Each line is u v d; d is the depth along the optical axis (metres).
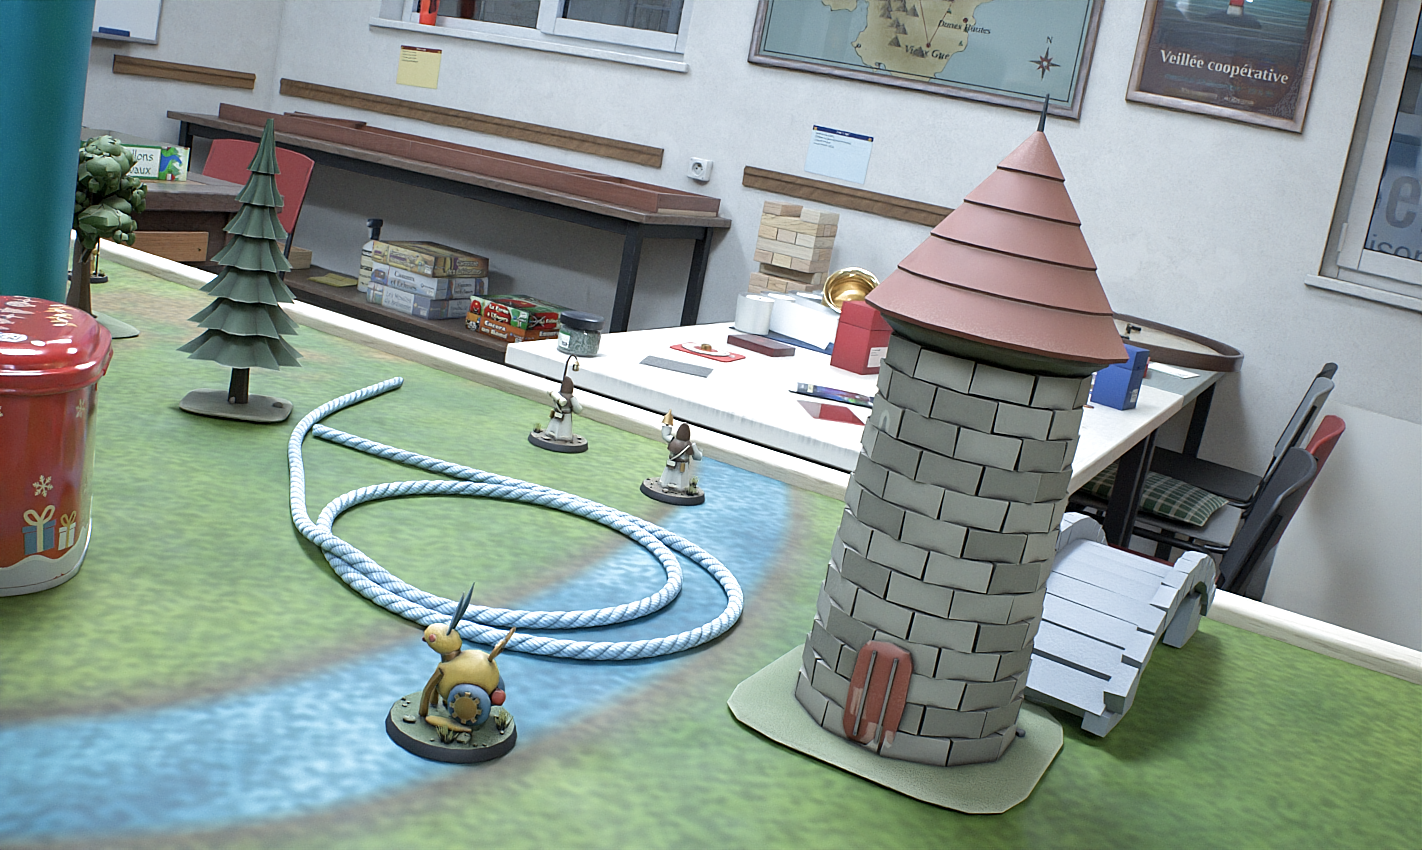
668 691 0.341
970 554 0.309
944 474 0.308
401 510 0.442
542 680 0.333
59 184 0.473
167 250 2.405
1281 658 0.460
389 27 4.714
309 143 4.243
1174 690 0.409
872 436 0.327
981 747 0.324
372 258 4.326
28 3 0.439
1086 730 0.365
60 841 0.222
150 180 2.474
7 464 0.304
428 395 0.609
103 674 0.286
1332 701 0.423
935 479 0.309
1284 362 3.369
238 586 0.351
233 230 0.498
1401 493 3.170
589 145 4.349
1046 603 0.390
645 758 0.302
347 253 4.952
